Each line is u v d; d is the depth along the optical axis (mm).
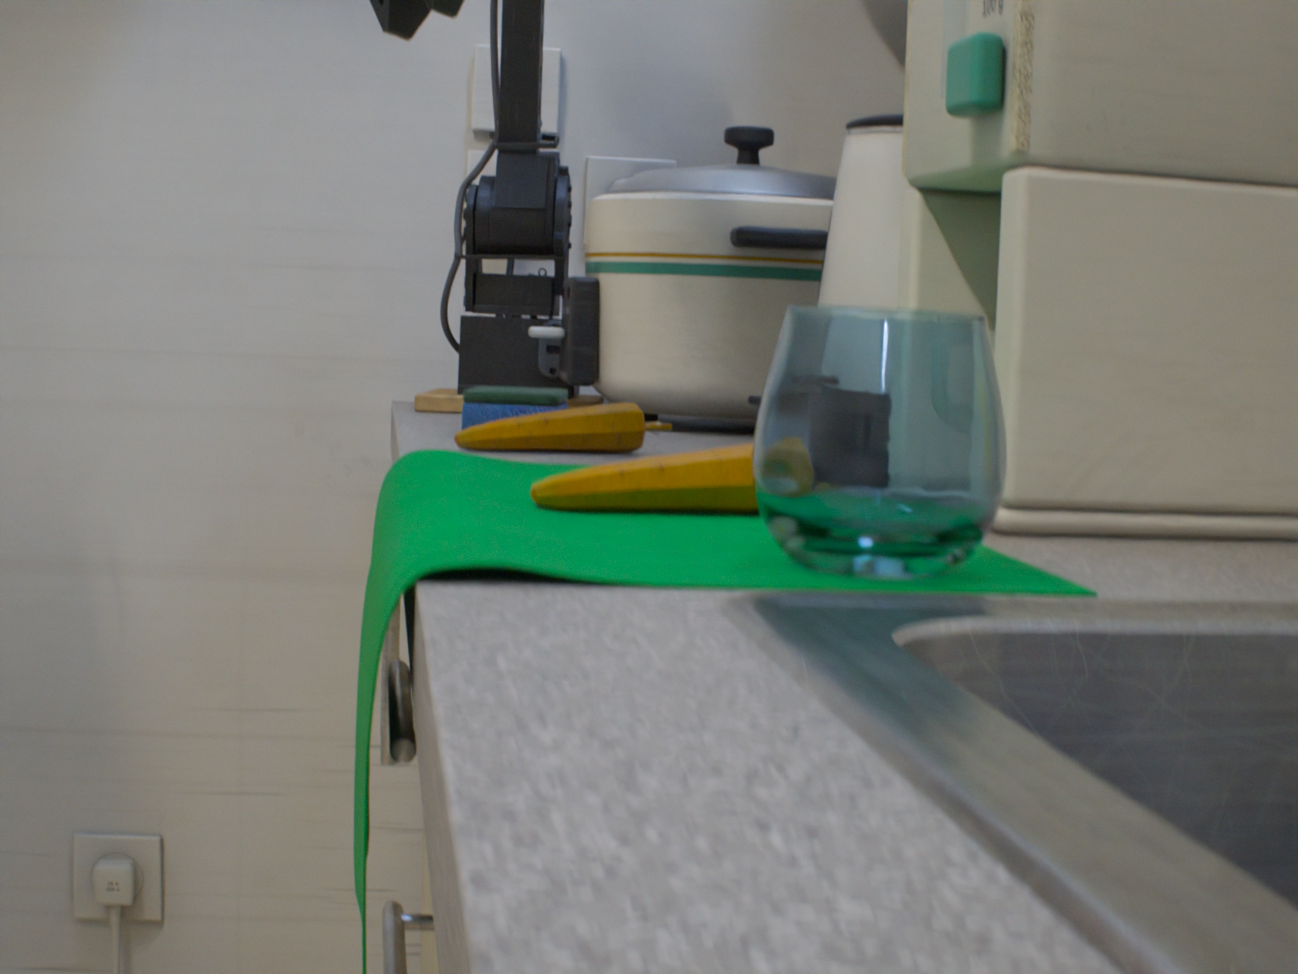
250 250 1770
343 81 1770
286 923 1826
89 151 1741
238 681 1801
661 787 367
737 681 479
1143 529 852
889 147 1202
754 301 1443
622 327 1488
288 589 1801
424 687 500
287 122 1766
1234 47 840
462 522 732
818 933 282
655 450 1275
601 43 1801
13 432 1752
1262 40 841
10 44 1722
